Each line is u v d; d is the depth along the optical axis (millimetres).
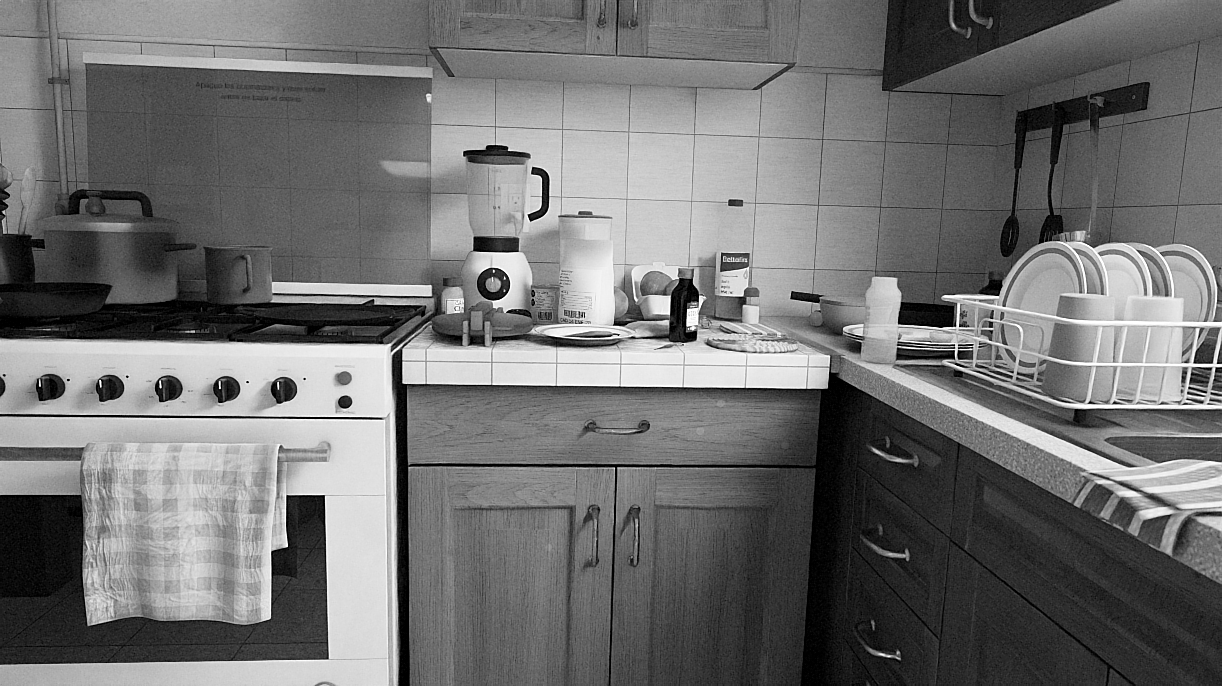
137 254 1509
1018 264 1146
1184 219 1358
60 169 1740
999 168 1923
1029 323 1081
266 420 1261
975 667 982
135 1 1737
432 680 1409
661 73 1696
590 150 1859
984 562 956
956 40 1540
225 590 1224
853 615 1358
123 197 1556
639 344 1421
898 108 1901
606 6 1519
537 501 1376
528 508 1383
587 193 1873
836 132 1898
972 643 982
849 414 1392
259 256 1574
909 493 1157
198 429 1255
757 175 1898
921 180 1931
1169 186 1393
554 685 1433
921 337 1485
